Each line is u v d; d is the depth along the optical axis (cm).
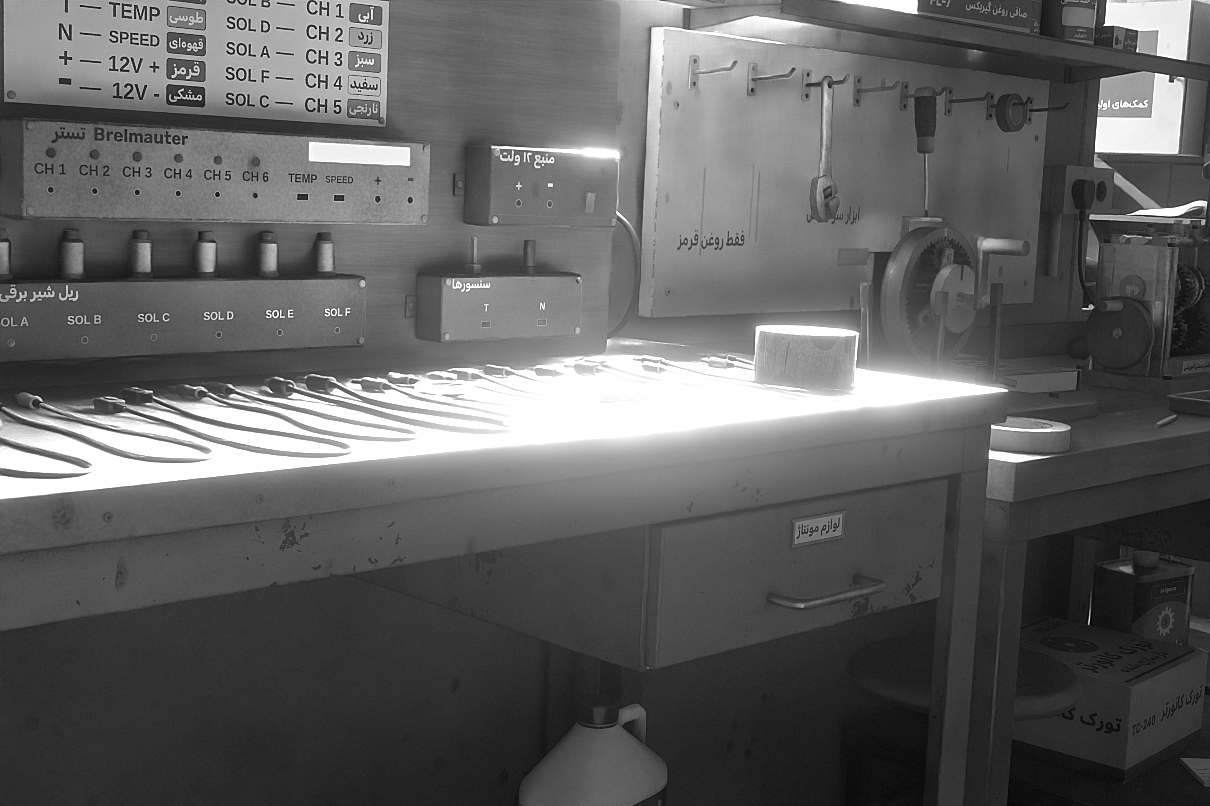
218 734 187.7
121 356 146.3
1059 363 288.8
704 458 142.7
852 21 212.6
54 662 172.4
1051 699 208.7
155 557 107.6
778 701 260.4
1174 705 260.3
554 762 187.5
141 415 130.1
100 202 143.0
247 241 158.9
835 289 251.9
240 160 152.2
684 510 143.5
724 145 230.3
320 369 166.7
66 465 109.4
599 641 148.5
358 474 116.8
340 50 163.5
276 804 194.6
